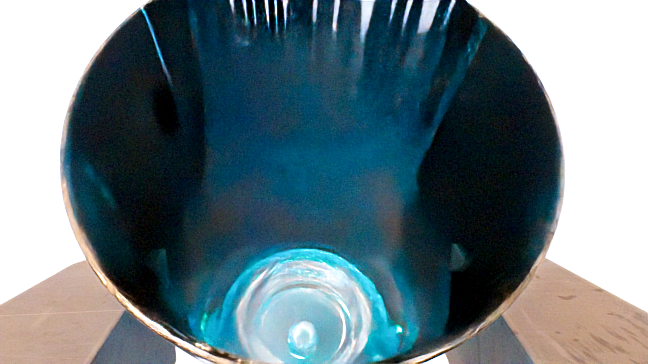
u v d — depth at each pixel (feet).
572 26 0.955
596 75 0.899
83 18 0.907
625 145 0.828
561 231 0.748
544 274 0.271
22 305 0.244
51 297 0.250
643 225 0.760
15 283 0.674
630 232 0.753
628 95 0.880
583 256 0.731
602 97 0.875
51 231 0.711
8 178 0.748
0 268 0.683
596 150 0.821
